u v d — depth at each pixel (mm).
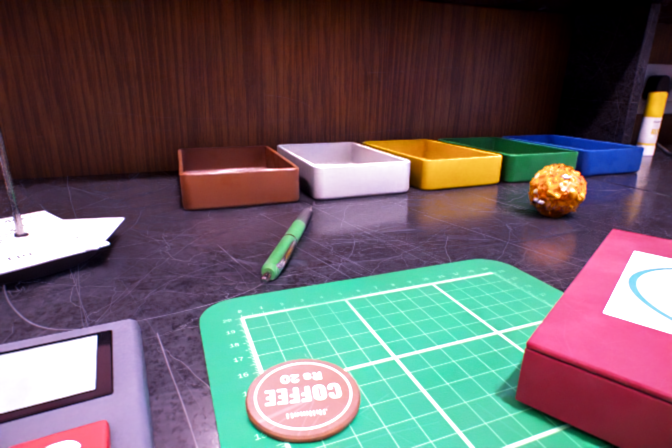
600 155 508
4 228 267
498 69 652
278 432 126
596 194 432
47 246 240
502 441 127
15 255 229
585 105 669
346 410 135
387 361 163
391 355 167
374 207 375
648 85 754
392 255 271
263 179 366
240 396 144
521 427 133
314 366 155
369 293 216
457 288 223
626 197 422
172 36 481
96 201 382
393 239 299
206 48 497
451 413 138
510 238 304
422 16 582
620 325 144
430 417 136
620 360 125
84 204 372
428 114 630
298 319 192
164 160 516
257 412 133
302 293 215
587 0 560
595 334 138
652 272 188
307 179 407
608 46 626
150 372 159
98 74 466
